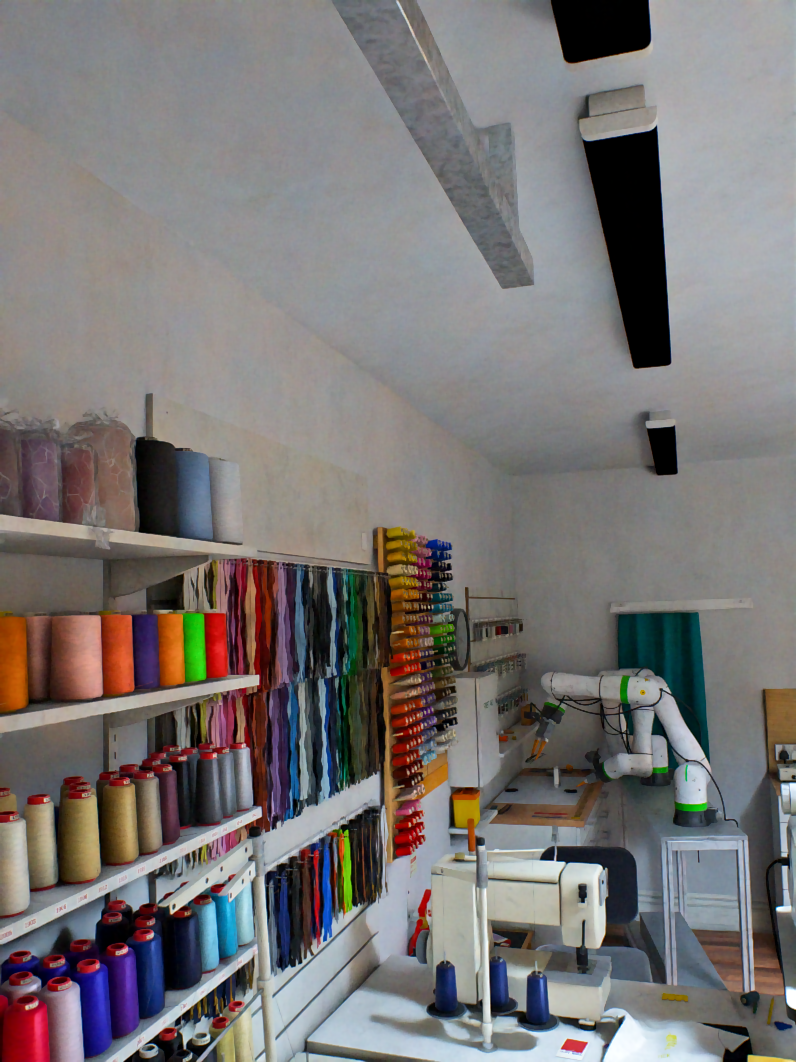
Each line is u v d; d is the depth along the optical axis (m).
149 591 1.721
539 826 4.033
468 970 2.371
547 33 1.263
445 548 3.660
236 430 2.081
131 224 1.741
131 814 1.251
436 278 2.204
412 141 1.552
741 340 2.793
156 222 1.828
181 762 1.456
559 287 2.289
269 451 2.244
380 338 2.677
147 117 1.447
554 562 5.421
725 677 5.070
